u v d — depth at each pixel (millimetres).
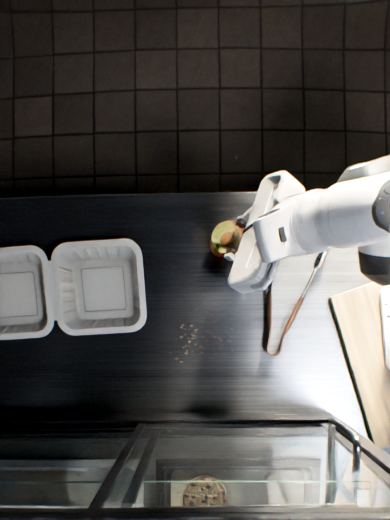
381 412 901
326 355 907
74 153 1737
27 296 898
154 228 882
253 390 919
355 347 885
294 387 917
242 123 1710
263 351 909
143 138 1724
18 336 872
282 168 1730
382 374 891
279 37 1662
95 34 1673
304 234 653
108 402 929
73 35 1675
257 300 896
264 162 1728
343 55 1667
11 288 897
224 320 902
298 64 1675
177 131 1720
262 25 1657
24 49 1684
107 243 844
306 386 916
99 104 1710
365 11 1644
